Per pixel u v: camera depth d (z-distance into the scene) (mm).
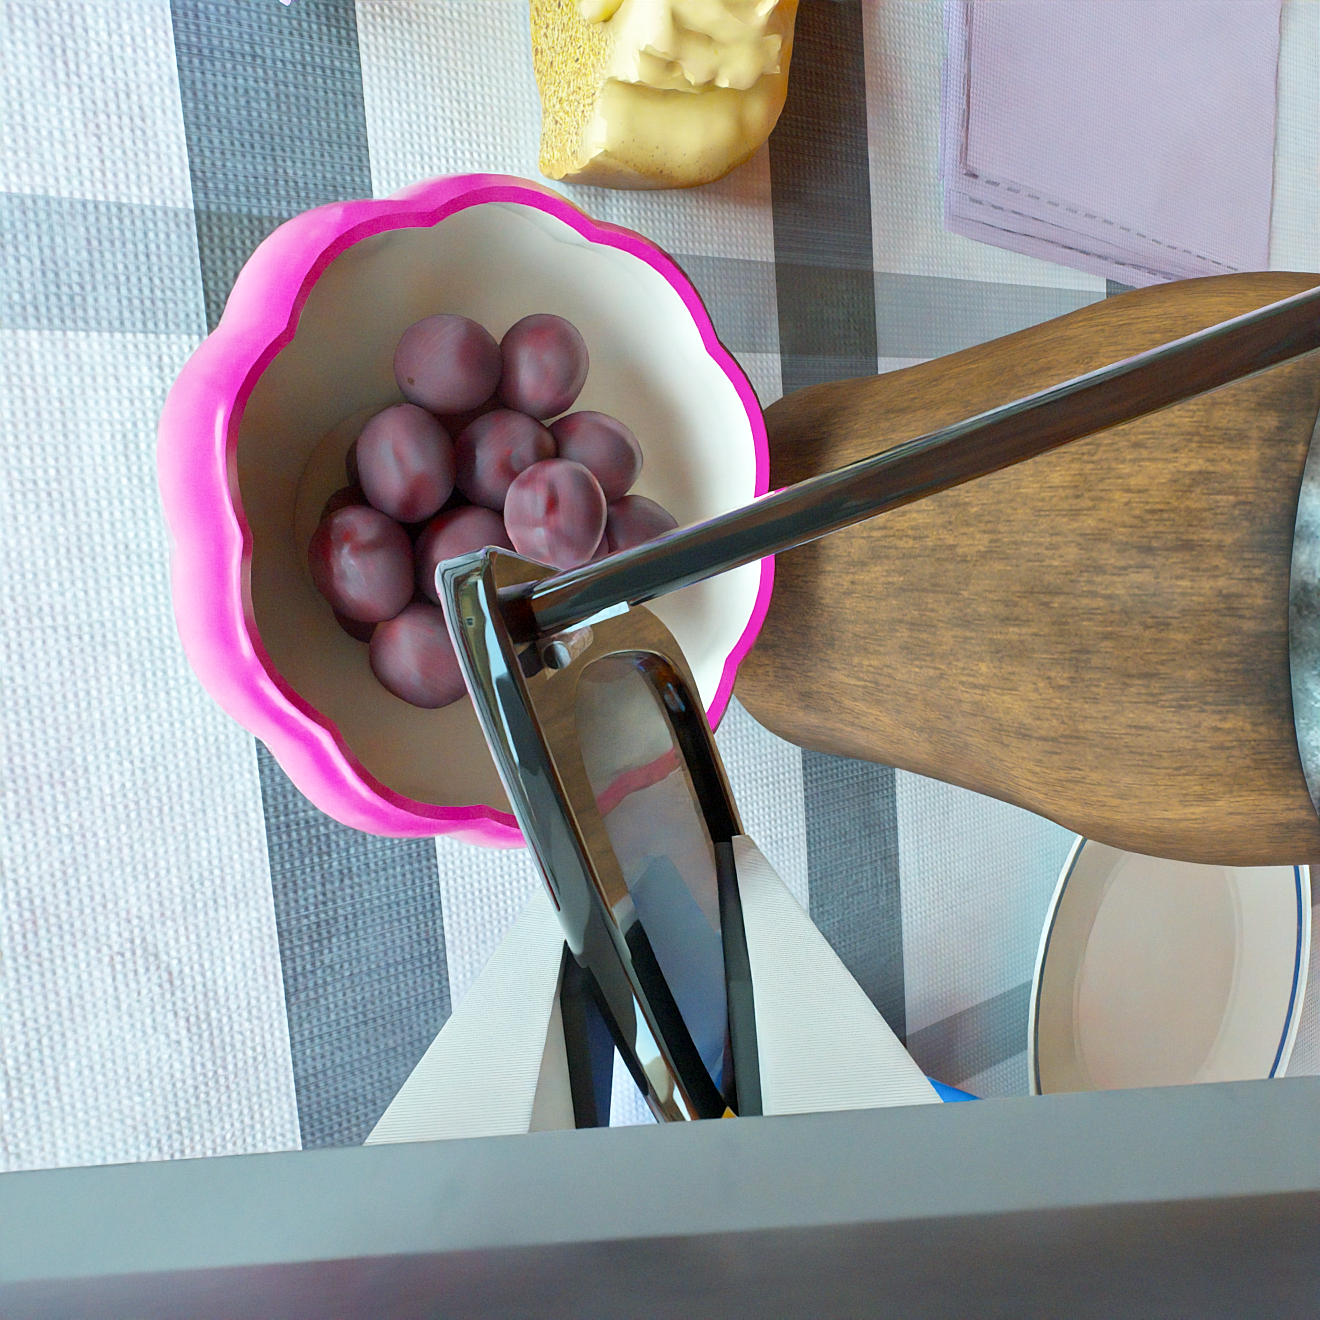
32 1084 243
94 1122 251
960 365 285
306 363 250
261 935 269
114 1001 251
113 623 246
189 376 206
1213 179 469
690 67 266
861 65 359
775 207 343
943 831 405
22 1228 51
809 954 104
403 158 276
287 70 259
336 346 253
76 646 242
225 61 252
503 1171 52
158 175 245
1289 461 216
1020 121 398
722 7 259
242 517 202
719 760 149
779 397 348
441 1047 94
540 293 270
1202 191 464
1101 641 236
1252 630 219
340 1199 51
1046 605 242
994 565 250
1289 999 528
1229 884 506
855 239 362
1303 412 217
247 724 217
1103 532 233
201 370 205
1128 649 233
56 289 236
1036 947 440
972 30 382
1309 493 212
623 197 313
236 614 202
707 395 277
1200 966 497
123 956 252
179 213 248
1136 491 229
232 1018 266
